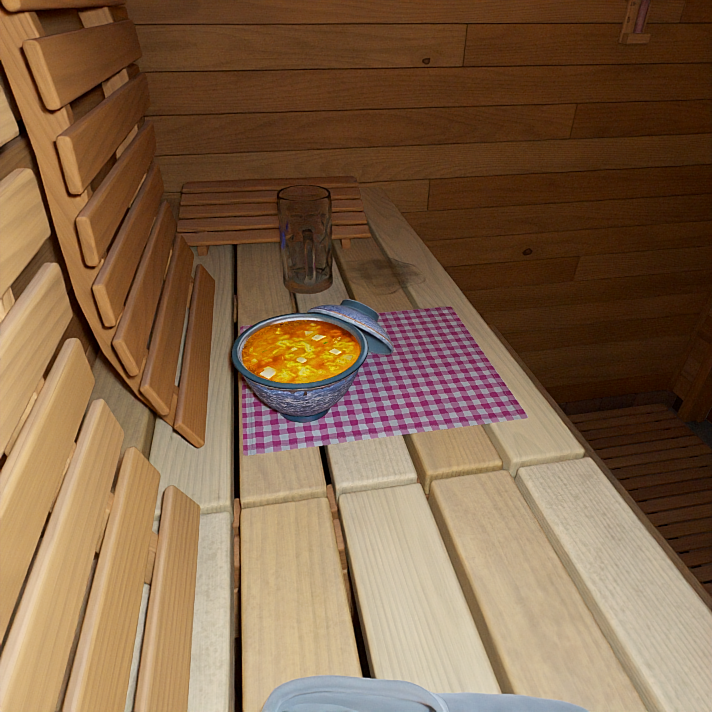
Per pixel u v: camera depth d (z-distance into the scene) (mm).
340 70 1211
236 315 935
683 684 377
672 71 1360
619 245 1640
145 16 1085
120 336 469
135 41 642
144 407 630
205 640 402
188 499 471
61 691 372
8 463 265
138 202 606
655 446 1896
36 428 288
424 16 1181
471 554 465
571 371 1918
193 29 1113
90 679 286
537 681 378
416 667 386
